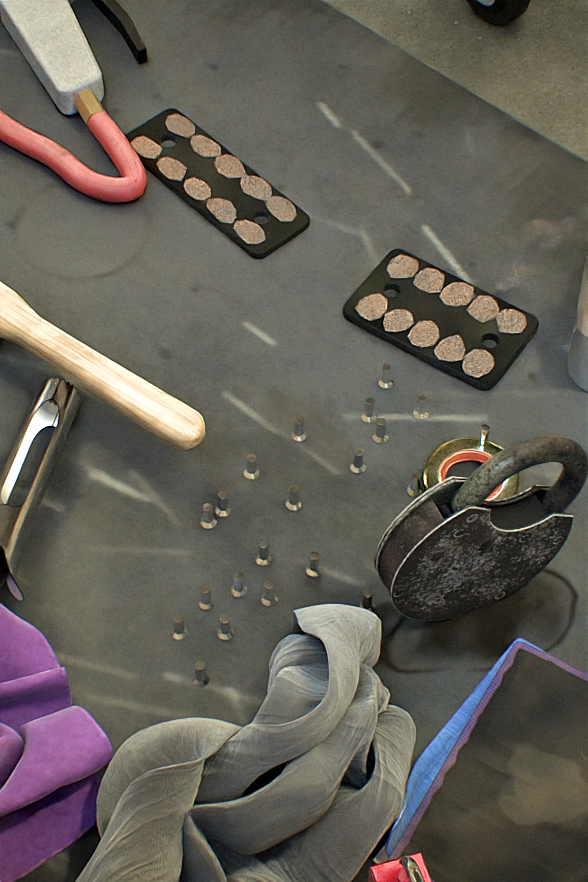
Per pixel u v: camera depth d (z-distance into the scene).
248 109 1.203
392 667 0.965
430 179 1.168
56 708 0.948
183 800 0.857
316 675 0.912
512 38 2.573
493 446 1.040
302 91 1.213
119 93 1.211
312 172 1.171
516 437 1.052
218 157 1.171
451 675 0.963
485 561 0.949
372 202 1.156
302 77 1.220
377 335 1.093
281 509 1.023
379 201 1.157
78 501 1.026
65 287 1.115
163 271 1.123
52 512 1.021
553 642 0.975
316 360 1.083
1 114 1.178
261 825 0.864
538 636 0.977
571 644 0.974
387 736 0.912
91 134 1.190
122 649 0.972
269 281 1.118
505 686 0.955
